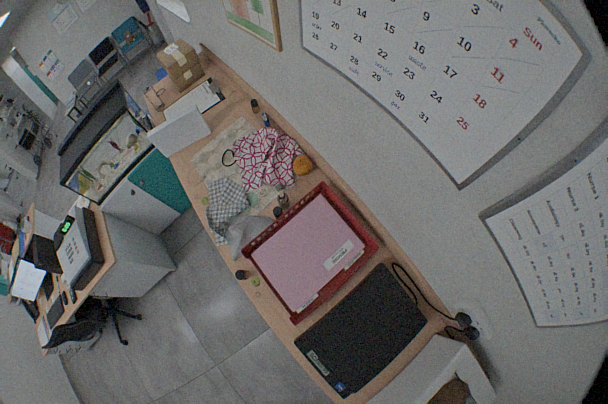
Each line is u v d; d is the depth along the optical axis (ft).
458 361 1.282
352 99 1.433
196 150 2.962
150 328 4.825
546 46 0.185
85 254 2.669
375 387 1.824
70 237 2.660
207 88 3.365
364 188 2.130
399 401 1.387
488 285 1.094
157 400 4.030
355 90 1.341
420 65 0.760
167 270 4.973
